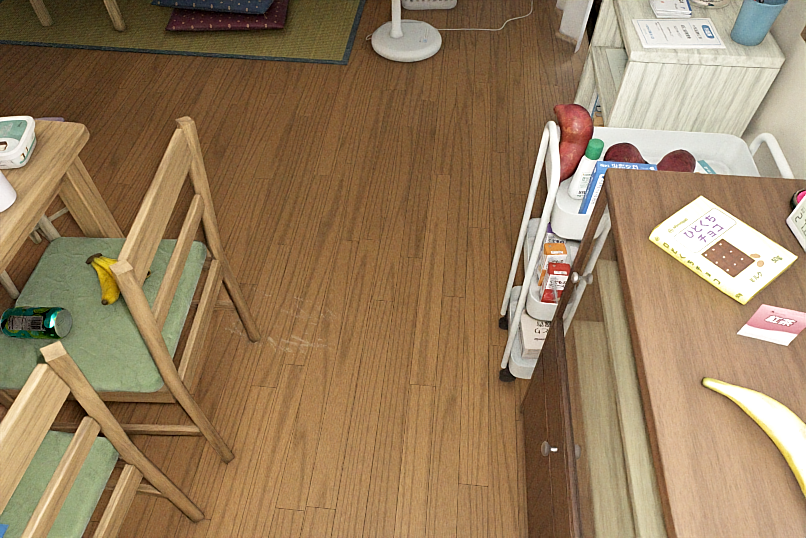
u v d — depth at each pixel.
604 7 1.398
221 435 1.548
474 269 1.910
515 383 1.645
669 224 0.801
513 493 1.451
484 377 1.657
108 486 1.283
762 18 1.081
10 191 1.103
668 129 1.252
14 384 1.173
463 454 1.514
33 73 2.637
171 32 2.859
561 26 2.809
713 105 1.196
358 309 1.808
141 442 1.537
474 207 2.093
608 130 1.218
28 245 1.979
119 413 1.589
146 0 3.064
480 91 2.551
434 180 2.185
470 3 3.055
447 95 2.532
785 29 1.138
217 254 1.415
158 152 2.289
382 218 2.059
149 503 1.438
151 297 1.300
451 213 2.074
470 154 2.281
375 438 1.542
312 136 2.353
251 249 1.966
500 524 1.405
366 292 1.850
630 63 1.142
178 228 2.029
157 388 1.182
